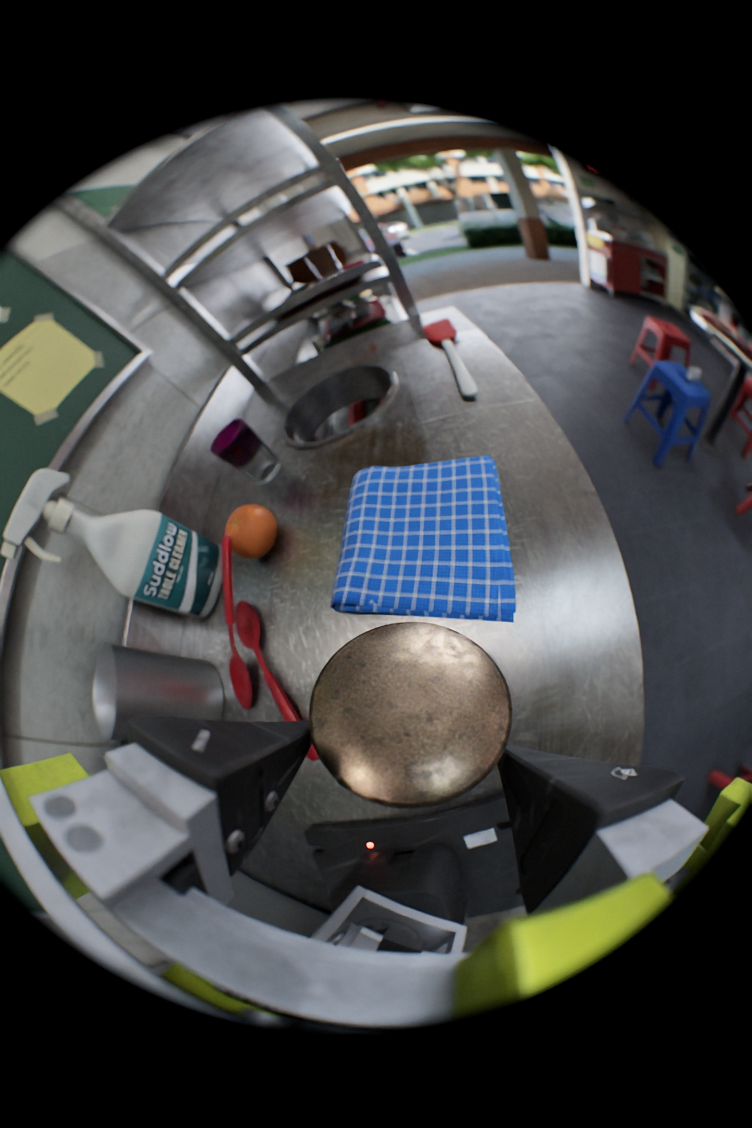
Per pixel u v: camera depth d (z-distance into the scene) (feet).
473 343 0.918
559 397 3.363
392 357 1.133
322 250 1.855
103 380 0.729
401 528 0.749
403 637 0.283
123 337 0.752
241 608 0.944
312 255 1.918
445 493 0.717
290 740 0.197
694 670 1.210
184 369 1.246
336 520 0.895
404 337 1.176
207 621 1.046
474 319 5.214
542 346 3.847
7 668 0.364
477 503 0.657
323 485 0.987
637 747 0.267
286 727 0.230
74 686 0.609
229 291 1.574
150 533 0.774
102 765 0.515
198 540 0.975
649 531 2.121
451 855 0.338
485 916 0.212
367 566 0.727
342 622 0.755
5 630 0.391
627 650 0.372
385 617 0.701
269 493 1.133
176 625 1.089
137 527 0.737
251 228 0.682
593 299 3.308
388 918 0.195
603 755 0.314
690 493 1.696
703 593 1.372
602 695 0.374
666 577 1.840
